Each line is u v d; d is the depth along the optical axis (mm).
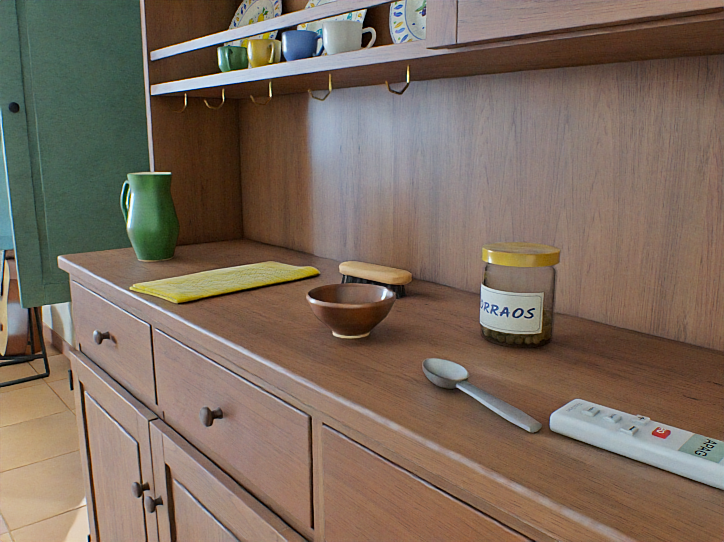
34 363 3250
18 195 1628
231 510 873
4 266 2974
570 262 924
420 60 820
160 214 1325
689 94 764
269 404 788
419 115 1117
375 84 1181
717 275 768
